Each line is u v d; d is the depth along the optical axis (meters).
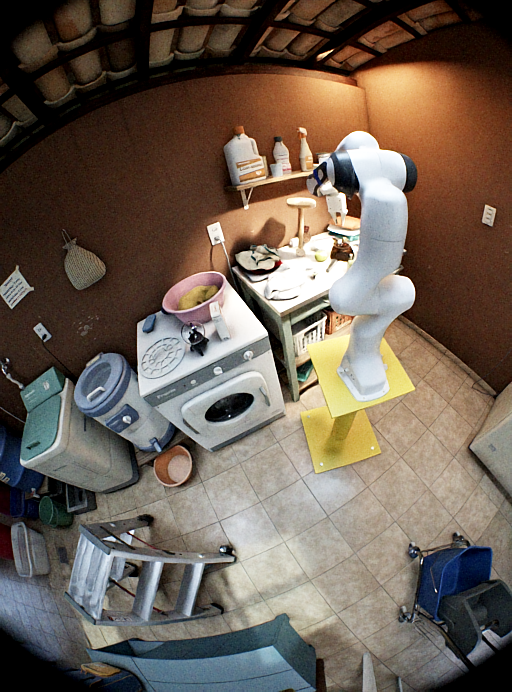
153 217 0.935
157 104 0.572
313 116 0.904
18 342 0.804
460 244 1.018
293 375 1.331
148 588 0.439
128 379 1.015
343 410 0.692
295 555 0.850
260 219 1.226
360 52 0.534
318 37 0.415
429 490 0.904
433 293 1.425
